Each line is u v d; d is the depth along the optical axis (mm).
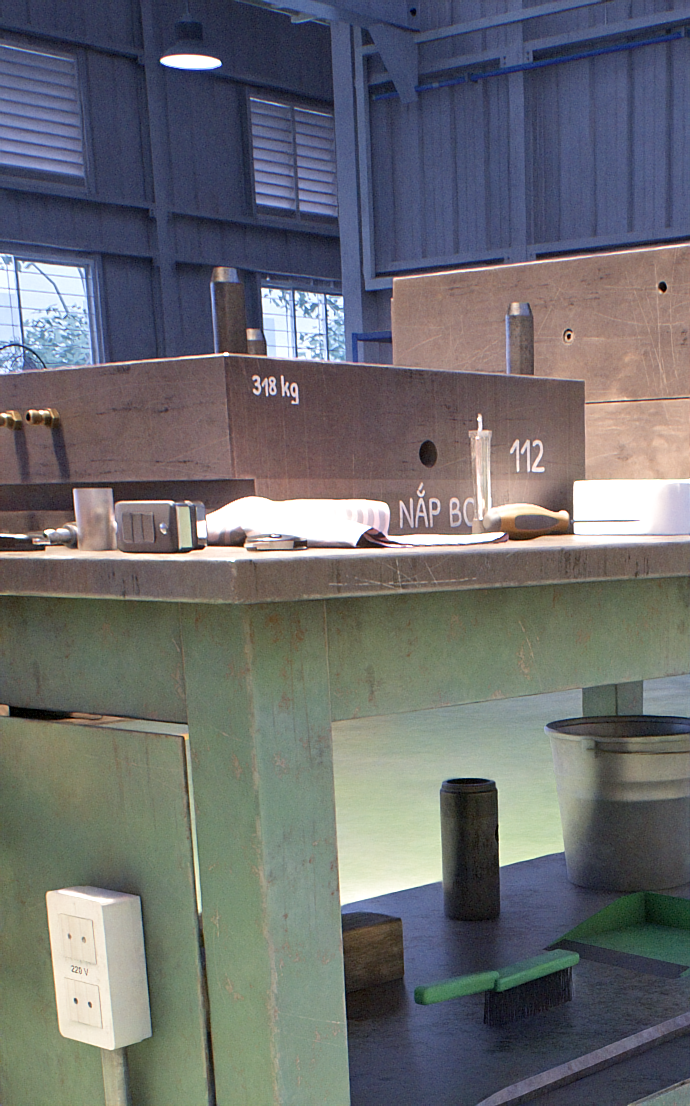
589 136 12492
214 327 1574
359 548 1399
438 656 1459
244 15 19568
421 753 5553
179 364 1561
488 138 13067
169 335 19366
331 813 1376
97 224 18646
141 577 1233
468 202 13286
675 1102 1866
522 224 12832
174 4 18854
